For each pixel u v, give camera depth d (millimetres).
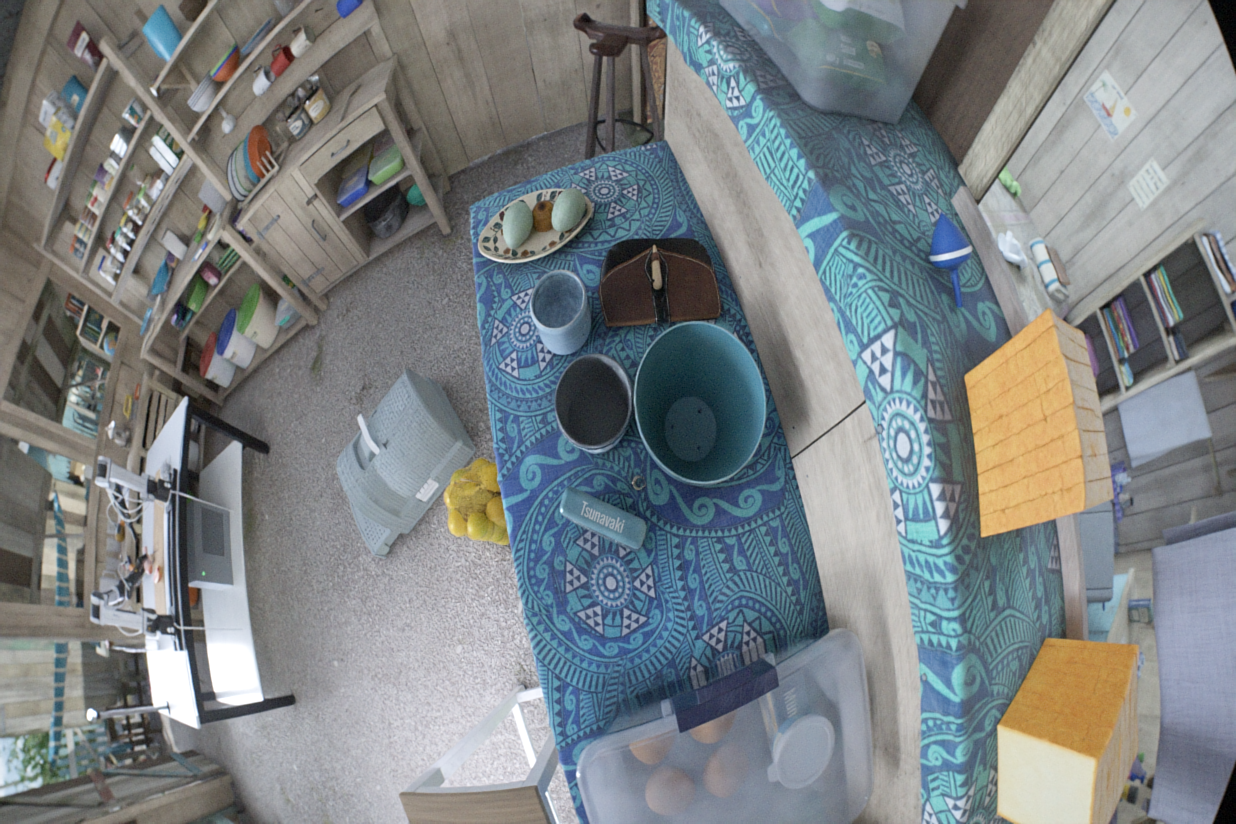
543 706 1233
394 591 1379
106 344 1079
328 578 1408
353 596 1381
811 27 259
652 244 635
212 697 970
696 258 628
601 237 696
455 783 1146
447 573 1387
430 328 1673
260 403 1720
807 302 422
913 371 221
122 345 853
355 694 1259
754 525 546
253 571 1438
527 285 683
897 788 258
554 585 550
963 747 134
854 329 280
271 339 1700
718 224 636
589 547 561
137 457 864
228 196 948
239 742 1121
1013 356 147
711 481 449
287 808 1025
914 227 255
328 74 1042
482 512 1069
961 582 175
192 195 903
